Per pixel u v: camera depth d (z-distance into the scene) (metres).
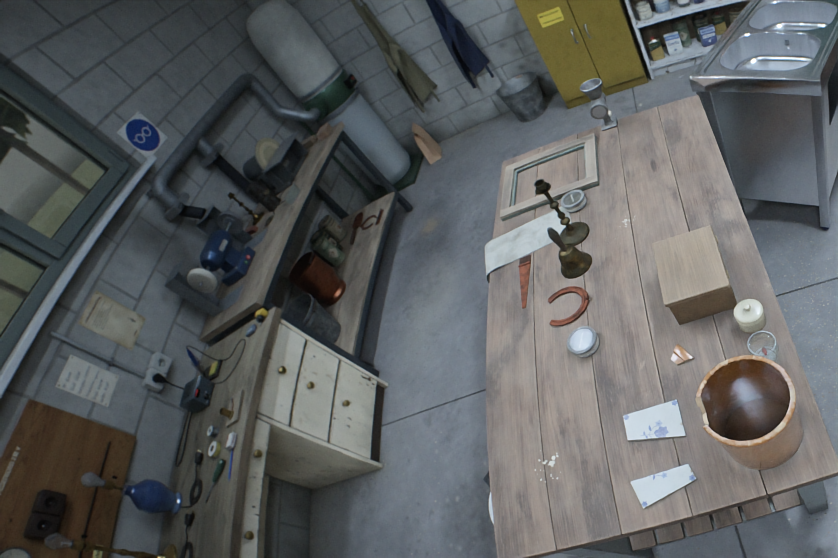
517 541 0.939
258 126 1.804
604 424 1.061
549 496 0.987
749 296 1.191
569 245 1.245
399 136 2.984
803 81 1.538
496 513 0.973
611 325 1.189
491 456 1.043
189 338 1.291
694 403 1.067
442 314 2.285
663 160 1.484
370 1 2.047
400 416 2.004
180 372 1.215
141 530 0.860
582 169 1.515
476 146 3.055
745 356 0.871
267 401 1.298
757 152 1.913
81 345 0.768
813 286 2.128
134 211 1.029
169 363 1.142
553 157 1.561
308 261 2.032
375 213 2.515
